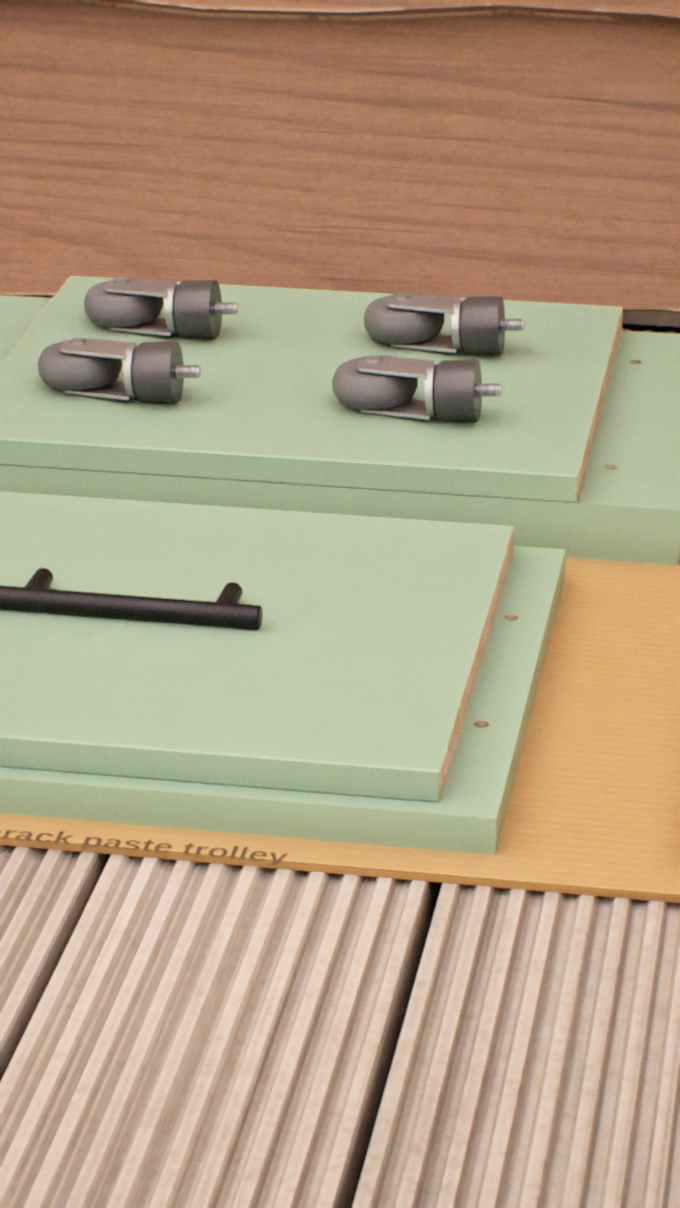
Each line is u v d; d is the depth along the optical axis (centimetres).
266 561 153.9
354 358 177.2
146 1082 118.5
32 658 143.5
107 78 194.8
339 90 192.5
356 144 193.4
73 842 134.3
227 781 135.1
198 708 138.7
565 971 125.5
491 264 194.4
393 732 136.5
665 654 151.9
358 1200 110.8
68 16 193.9
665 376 179.2
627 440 169.8
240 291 188.3
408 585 151.2
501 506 162.2
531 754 142.0
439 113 191.9
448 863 132.6
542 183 192.2
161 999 123.3
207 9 190.7
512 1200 111.5
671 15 185.6
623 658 151.5
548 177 192.0
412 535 157.0
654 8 185.7
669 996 124.2
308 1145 114.0
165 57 193.7
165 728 136.8
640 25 188.0
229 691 140.3
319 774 134.2
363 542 156.1
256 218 196.1
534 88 190.4
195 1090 117.3
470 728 140.4
